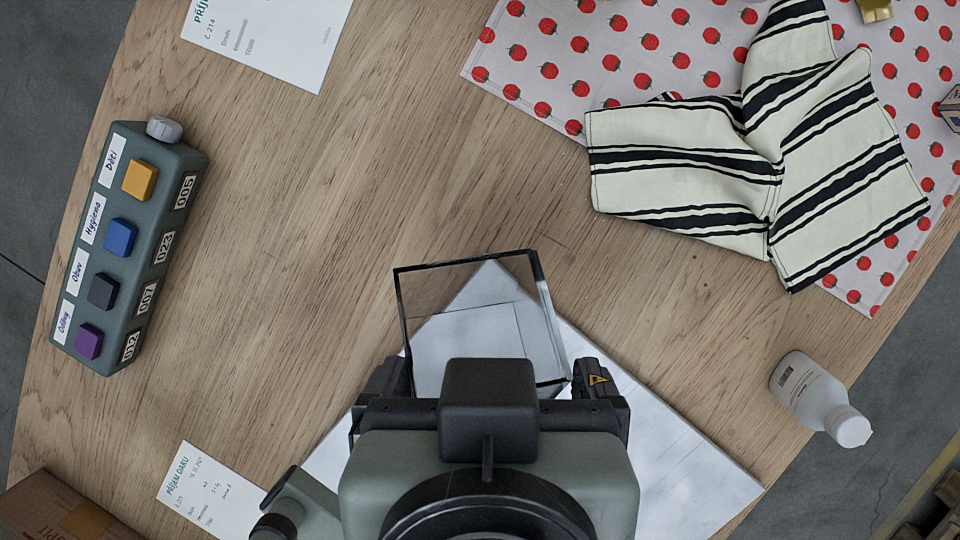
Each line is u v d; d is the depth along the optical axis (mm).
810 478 1452
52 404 568
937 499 1444
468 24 441
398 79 456
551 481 156
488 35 441
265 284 510
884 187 439
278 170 483
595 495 153
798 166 443
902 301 467
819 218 451
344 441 529
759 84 402
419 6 440
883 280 463
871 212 439
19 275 1491
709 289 479
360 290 504
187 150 460
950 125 420
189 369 540
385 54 452
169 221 466
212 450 562
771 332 484
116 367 500
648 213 454
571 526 140
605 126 424
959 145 428
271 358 529
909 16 407
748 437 511
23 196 1428
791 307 477
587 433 178
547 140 459
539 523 140
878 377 1366
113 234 444
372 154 473
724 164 421
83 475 589
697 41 429
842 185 443
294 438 549
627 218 461
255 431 551
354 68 456
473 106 457
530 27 437
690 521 523
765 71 406
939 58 412
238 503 575
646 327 492
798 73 414
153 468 575
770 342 487
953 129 420
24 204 1433
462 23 441
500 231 481
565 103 449
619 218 470
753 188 421
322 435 545
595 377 230
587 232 475
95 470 585
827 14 406
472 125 460
